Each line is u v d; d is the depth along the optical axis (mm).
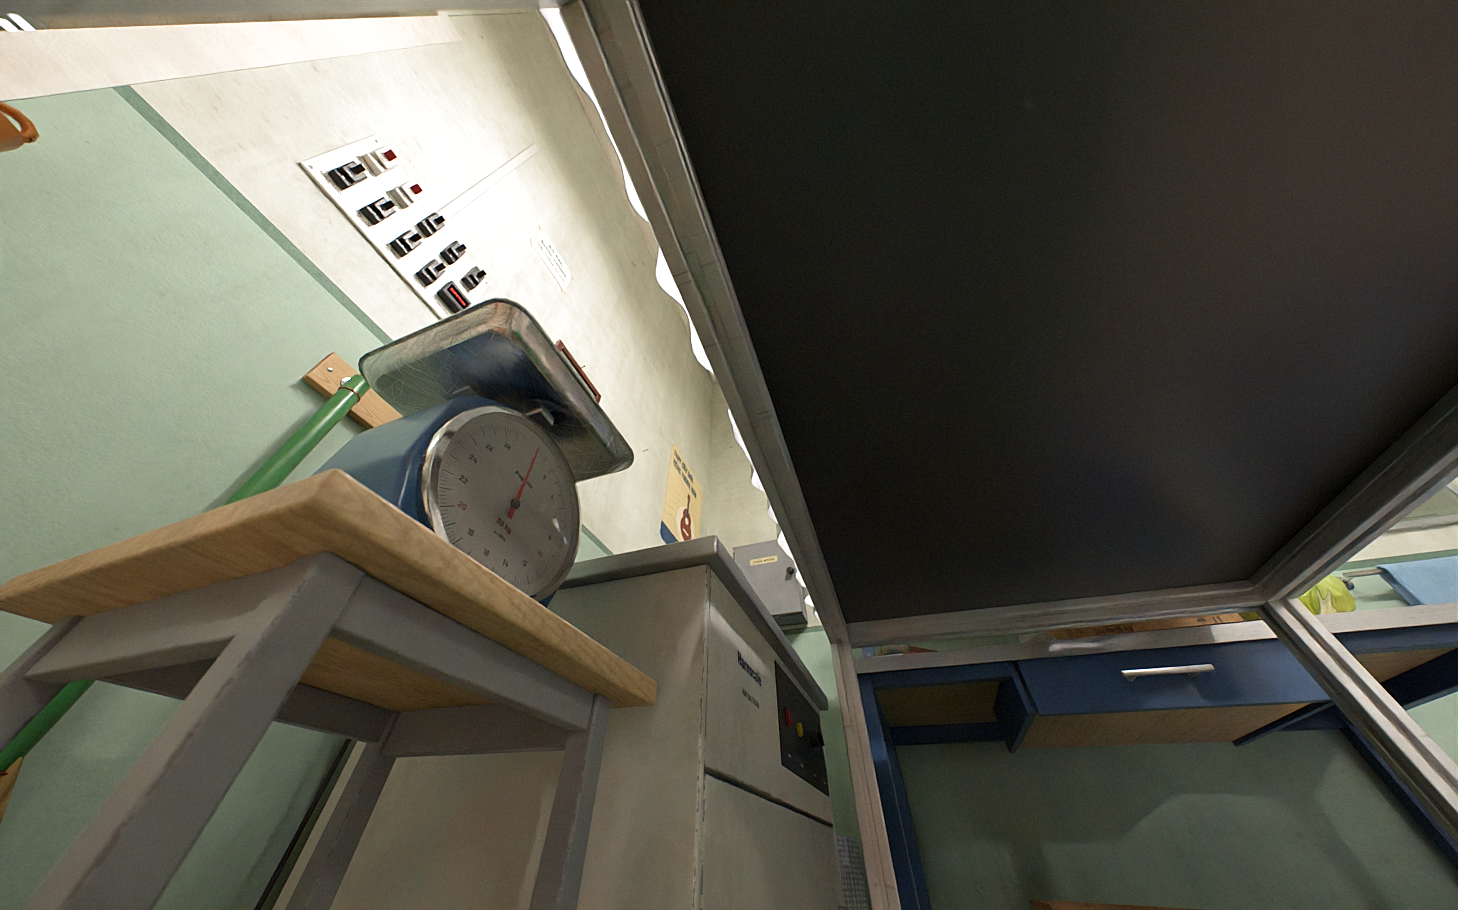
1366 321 422
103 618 281
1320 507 626
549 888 305
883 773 933
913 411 523
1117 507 642
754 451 523
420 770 530
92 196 538
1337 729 1135
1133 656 898
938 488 625
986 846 1233
